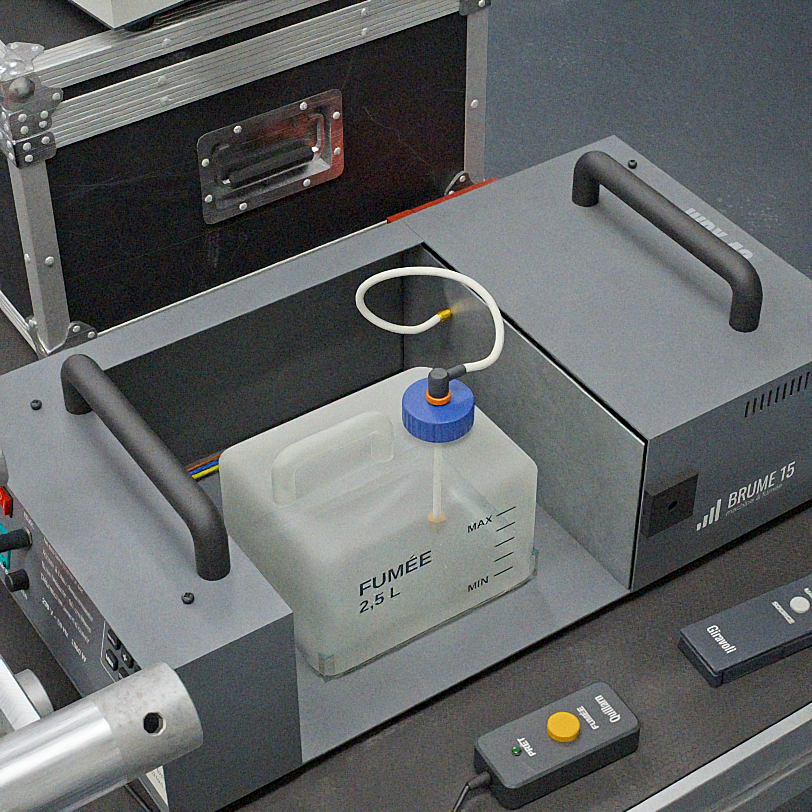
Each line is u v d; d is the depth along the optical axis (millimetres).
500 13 2839
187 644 1143
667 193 1500
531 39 2781
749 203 2466
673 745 1295
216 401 1471
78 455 1270
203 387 1454
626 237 1456
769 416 1353
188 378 1439
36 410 1305
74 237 1517
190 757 1188
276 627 1162
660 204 1402
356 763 1284
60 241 1511
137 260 1569
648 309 1388
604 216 1476
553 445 1400
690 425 1300
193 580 1183
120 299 1582
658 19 2825
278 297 1400
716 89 2677
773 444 1379
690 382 1326
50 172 1467
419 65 1626
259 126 1559
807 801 1746
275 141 1598
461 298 1436
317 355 1507
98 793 949
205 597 1172
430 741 1298
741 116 2624
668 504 1328
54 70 1415
